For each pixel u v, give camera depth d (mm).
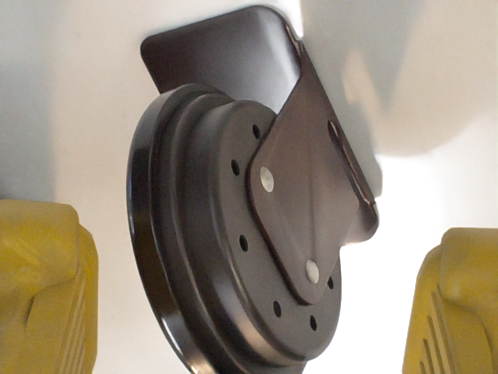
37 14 307
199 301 231
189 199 234
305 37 281
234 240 233
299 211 257
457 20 264
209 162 235
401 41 272
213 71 293
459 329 212
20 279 214
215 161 235
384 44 274
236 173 256
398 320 310
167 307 230
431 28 268
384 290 307
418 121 280
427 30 268
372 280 307
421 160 285
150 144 236
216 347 235
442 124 278
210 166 234
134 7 295
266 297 238
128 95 308
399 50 273
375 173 291
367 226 298
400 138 284
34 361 199
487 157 278
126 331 349
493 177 280
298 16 279
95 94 312
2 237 213
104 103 312
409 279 302
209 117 245
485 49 265
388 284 306
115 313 348
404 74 276
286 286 246
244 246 251
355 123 287
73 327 213
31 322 207
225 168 237
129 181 234
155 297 230
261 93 291
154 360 351
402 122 282
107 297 346
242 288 231
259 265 238
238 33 286
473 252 217
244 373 240
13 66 318
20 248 213
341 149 285
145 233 230
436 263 224
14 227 214
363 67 279
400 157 286
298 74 285
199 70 295
